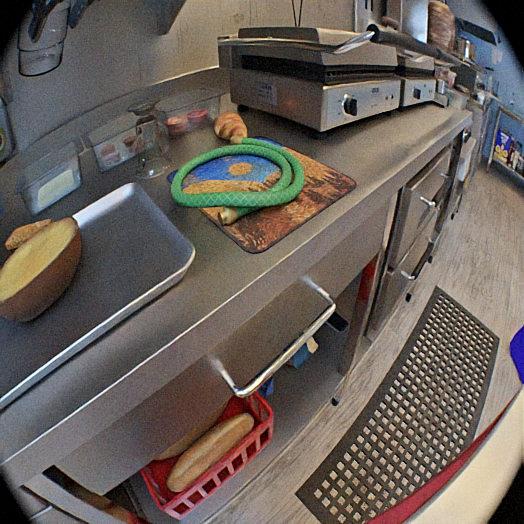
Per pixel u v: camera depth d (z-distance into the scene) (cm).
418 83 75.5
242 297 28.5
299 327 42.8
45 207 44.6
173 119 62.7
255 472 72.9
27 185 54.0
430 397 100.5
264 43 50.5
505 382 95.1
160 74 71.5
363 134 58.3
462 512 9.4
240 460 75.0
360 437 95.6
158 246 32.6
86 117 60.1
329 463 89.7
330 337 104.5
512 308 125.5
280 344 40.7
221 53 64.9
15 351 21.5
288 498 82.7
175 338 24.3
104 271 30.0
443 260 160.2
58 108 54.2
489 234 179.0
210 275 29.5
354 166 46.3
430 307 134.5
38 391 19.3
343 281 48.1
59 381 20.4
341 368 92.2
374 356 119.8
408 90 71.6
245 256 31.3
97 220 37.8
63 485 23.4
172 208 39.0
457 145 115.9
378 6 121.5
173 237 32.0
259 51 56.2
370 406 103.3
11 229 40.8
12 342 22.3
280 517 78.1
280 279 31.9
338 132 58.5
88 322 24.9
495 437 11.8
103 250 32.7
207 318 26.0
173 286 28.6
